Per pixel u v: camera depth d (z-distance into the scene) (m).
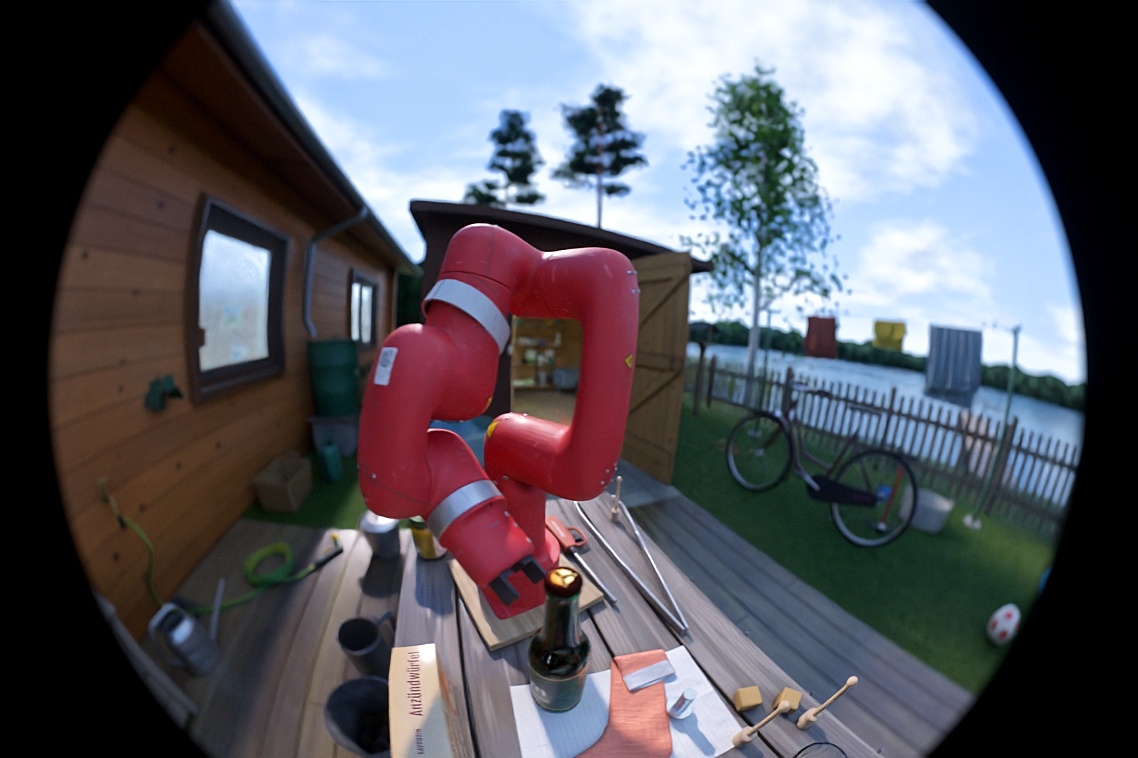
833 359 2.703
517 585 0.345
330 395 2.290
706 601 0.371
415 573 0.407
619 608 0.375
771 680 0.201
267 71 0.402
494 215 2.302
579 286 0.282
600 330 0.269
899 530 0.984
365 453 0.205
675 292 2.231
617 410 0.285
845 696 0.385
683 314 2.179
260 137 0.822
